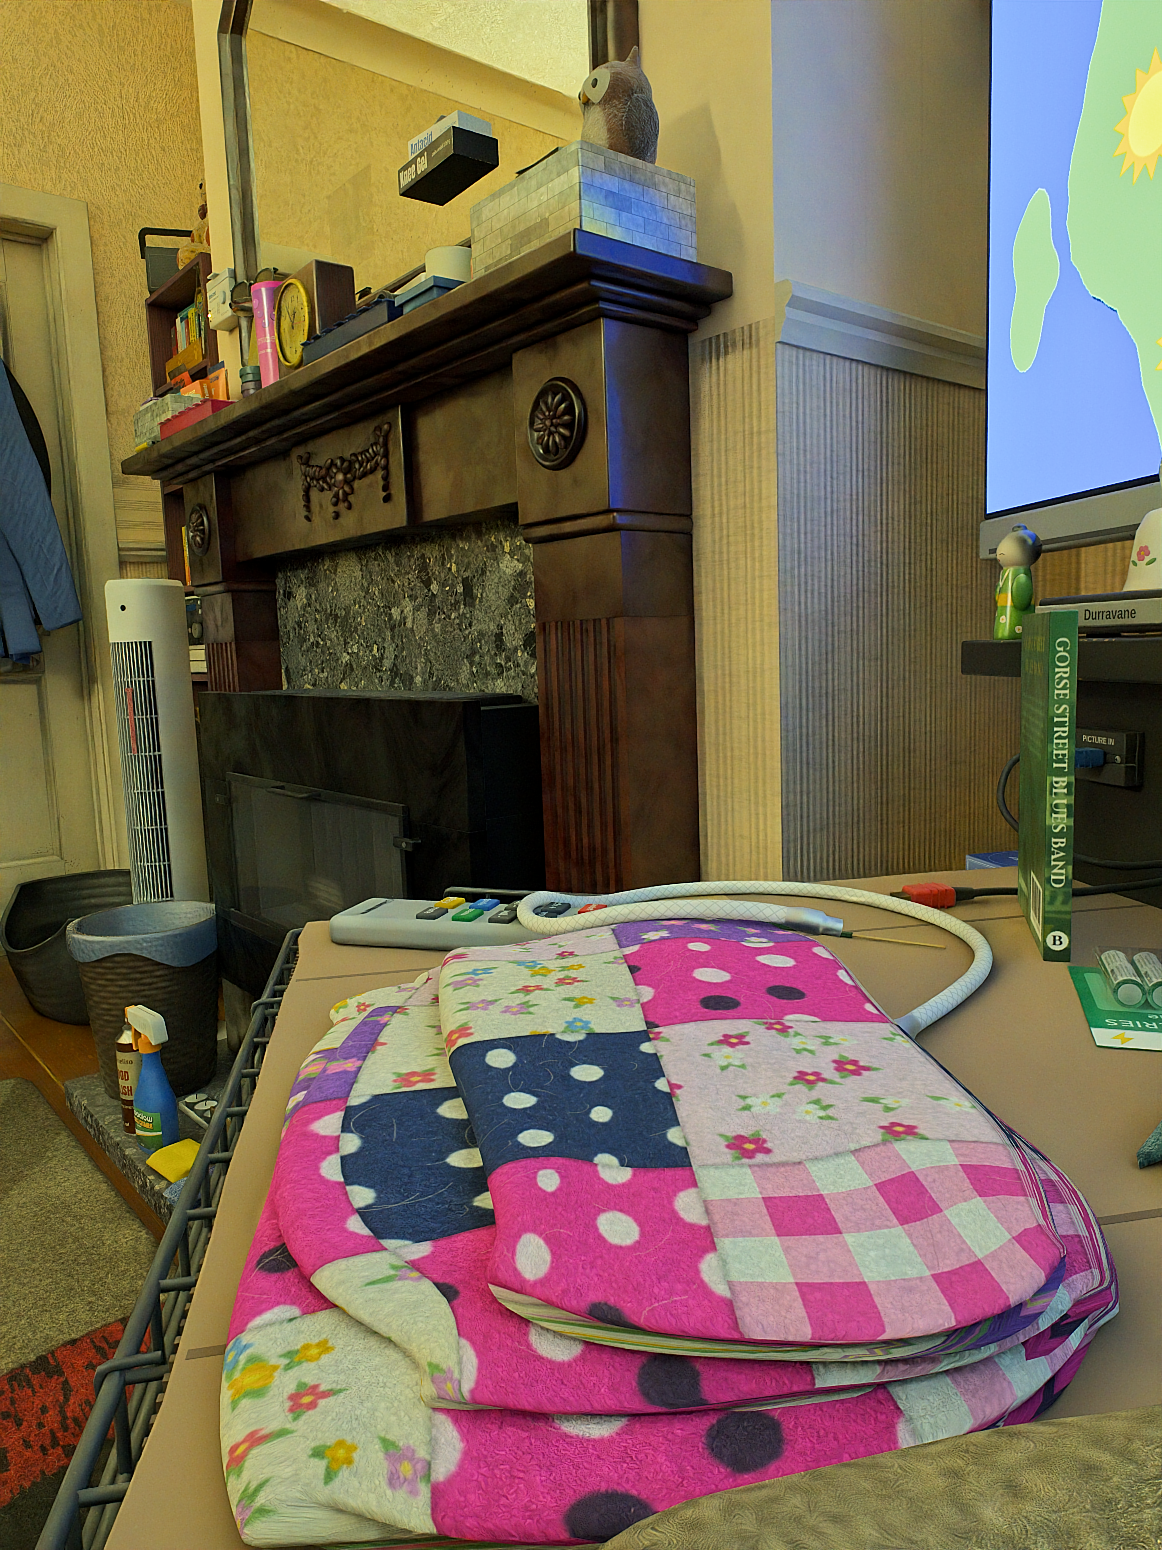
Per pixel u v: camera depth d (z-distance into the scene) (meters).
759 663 1.084
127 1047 1.697
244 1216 0.343
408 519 1.388
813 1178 0.284
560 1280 0.248
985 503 1.025
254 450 1.654
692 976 0.431
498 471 1.241
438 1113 0.357
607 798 1.132
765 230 1.020
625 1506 0.204
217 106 1.943
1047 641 0.559
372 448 1.423
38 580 2.787
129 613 2.037
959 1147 0.298
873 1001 0.420
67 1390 1.188
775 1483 0.155
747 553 1.081
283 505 1.698
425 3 1.389
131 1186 1.656
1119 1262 0.301
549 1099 0.341
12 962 2.471
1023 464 0.958
